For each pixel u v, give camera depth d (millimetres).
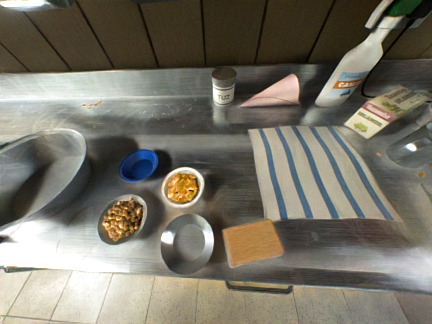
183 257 247
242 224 265
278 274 231
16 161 339
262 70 442
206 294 867
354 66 349
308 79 458
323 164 337
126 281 921
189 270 225
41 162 368
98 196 322
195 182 303
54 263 255
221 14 354
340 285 220
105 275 944
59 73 479
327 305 815
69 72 476
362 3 328
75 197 313
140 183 335
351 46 395
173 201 291
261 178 324
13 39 418
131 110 492
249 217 281
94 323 823
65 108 519
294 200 294
